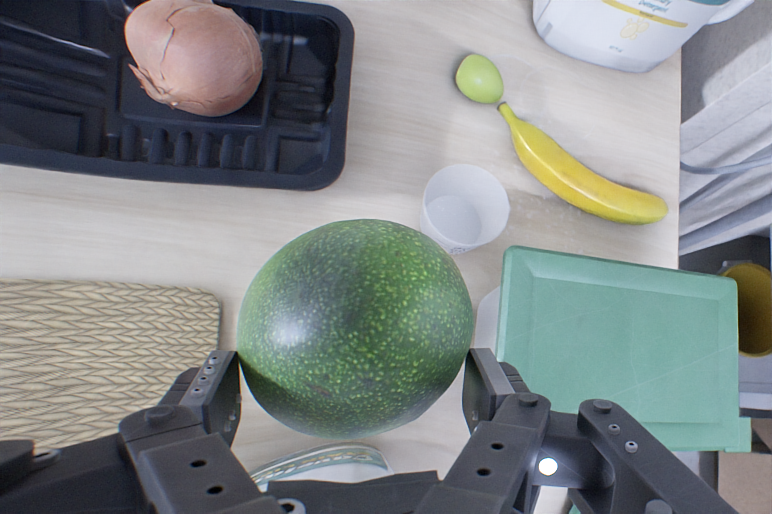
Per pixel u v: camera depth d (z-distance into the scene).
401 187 0.413
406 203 0.412
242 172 0.338
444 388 0.156
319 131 0.386
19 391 0.296
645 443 0.122
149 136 0.337
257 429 0.344
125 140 0.329
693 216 0.960
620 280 0.342
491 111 0.456
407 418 0.152
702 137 0.652
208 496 0.076
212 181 0.329
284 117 0.379
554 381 0.313
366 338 0.126
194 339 0.331
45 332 0.302
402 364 0.133
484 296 0.427
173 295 0.329
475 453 0.101
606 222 0.489
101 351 0.308
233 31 0.308
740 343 1.557
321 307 0.125
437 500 0.082
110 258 0.320
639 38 0.465
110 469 0.094
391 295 0.130
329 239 0.135
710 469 1.569
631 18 0.437
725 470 1.407
